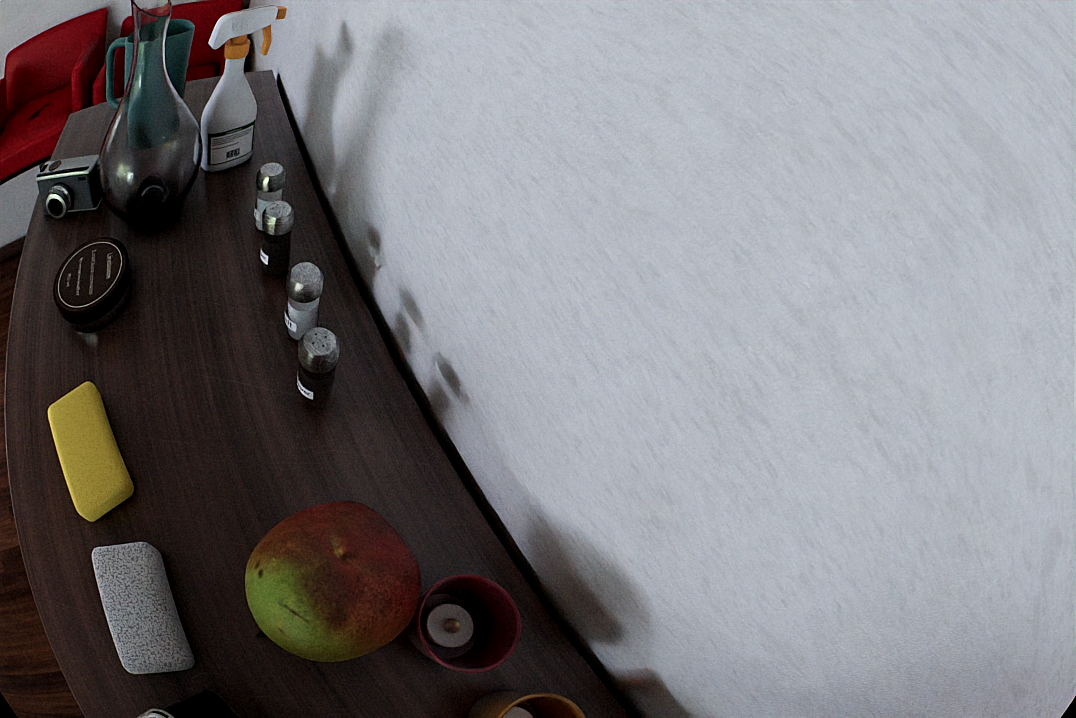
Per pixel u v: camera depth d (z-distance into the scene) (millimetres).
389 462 377
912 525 136
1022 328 89
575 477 299
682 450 228
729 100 160
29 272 249
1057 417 76
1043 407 83
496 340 324
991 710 70
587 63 205
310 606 174
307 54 517
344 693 241
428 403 436
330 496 335
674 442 231
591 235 237
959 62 79
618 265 230
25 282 241
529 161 255
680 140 184
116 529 216
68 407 215
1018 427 93
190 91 528
